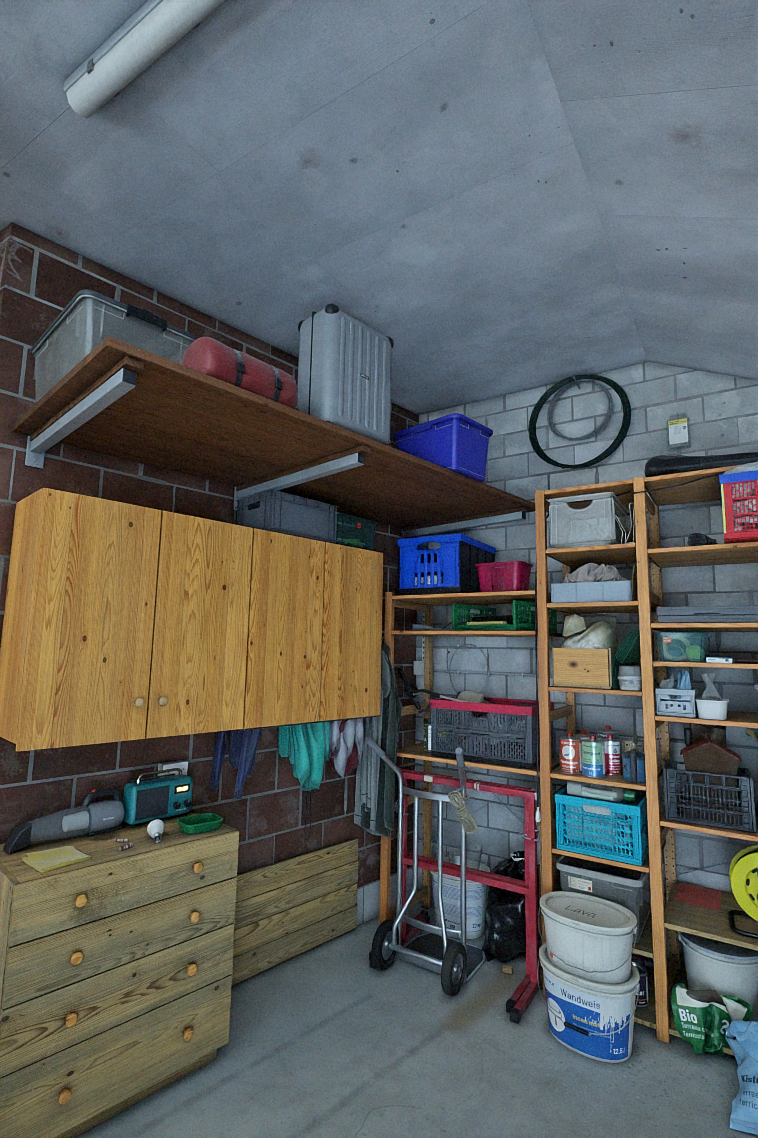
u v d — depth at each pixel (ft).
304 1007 7.764
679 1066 6.796
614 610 9.120
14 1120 5.153
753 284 6.793
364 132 5.677
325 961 8.910
